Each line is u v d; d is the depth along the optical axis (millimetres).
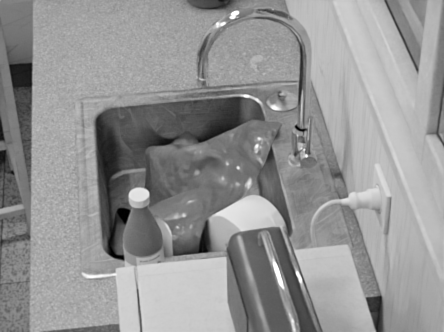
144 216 1766
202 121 2352
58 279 1917
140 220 1767
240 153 2188
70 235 2002
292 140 2116
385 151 1695
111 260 1948
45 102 2316
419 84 1534
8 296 3114
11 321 3041
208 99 2321
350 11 1963
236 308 1446
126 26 2539
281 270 1359
